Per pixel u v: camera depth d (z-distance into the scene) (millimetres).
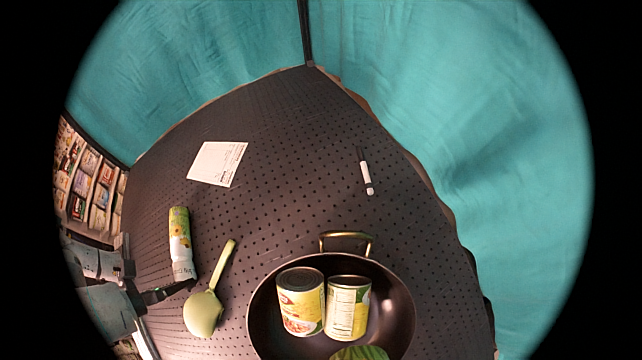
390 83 319
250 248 301
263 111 488
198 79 462
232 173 384
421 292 239
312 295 178
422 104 267
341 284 208
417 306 226
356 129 428
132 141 392
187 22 223
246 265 284
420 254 276
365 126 432
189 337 174
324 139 416
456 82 176
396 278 200
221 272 263
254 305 197
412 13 145
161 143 493
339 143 408
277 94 529
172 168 414
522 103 75
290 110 479
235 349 185
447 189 291
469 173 219
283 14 394
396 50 243
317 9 370
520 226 113
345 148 409
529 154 91
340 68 517
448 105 219
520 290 85
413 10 139
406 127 346
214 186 371
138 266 244
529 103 63
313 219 325
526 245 103
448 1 77
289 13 396
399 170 365
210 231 317
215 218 331
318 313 182
